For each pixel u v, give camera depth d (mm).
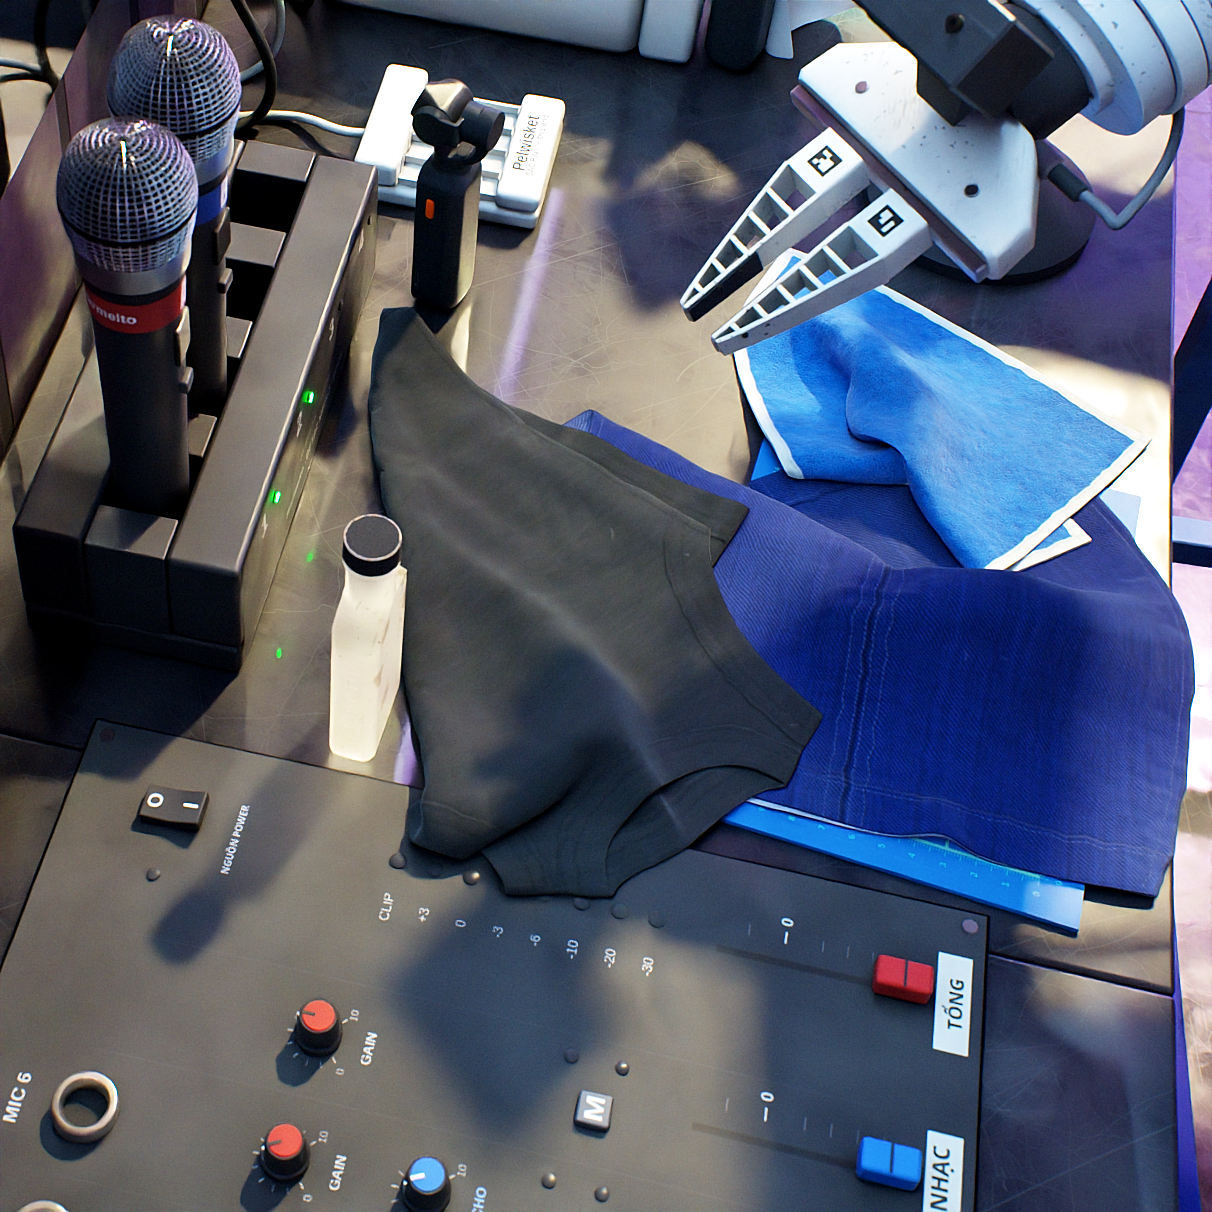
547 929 899
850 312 1124
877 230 872
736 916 907
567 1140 844
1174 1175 851
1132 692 974
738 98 1238
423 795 917
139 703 966
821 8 1283
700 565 1003
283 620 997
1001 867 928
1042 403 1095
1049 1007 892
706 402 1092
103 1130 834
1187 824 1938
